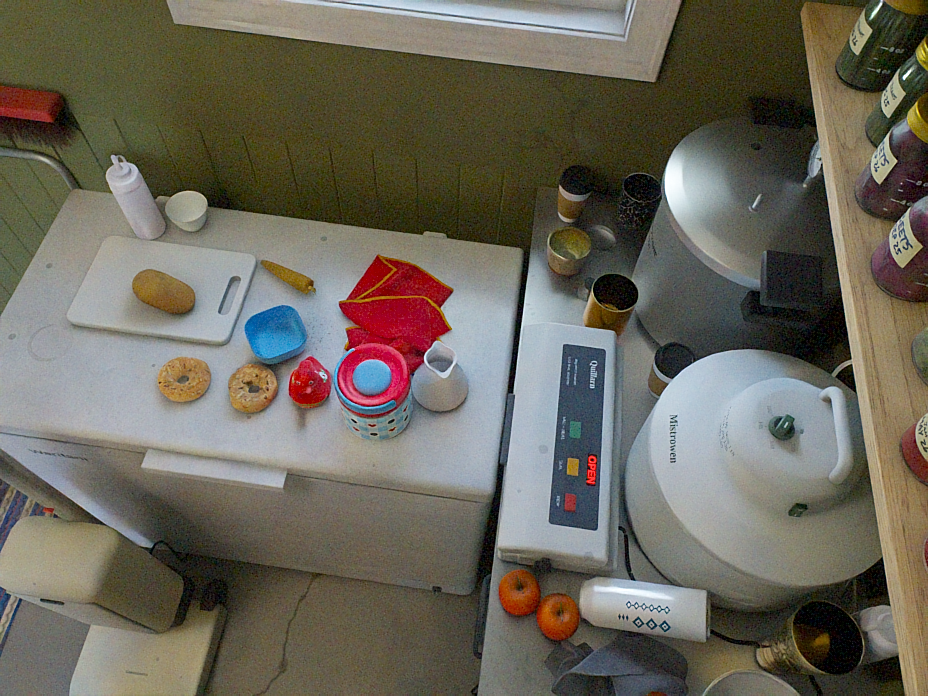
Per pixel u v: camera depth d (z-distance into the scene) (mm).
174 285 1306
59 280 1381
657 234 1168
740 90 1223
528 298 1333
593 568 1046
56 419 1237
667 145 1344
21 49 1370
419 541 1508
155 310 1335
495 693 998
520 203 1533
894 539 656
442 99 1327
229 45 1293
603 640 1037
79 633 1855
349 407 1138
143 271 1313
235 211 1482
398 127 1400
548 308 1324
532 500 1047
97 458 1334
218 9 1218
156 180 1638
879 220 848
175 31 1284
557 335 1191
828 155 902
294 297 1378
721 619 1057
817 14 1042
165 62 1346
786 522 911
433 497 1257
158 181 1640
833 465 891
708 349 1199
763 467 893
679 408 1002
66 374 1280
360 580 1941
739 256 1019
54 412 1243
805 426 915
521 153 1412
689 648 1035
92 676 1739
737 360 1047
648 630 984
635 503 1063
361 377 1151
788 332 1137
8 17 1312
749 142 1109
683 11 1118
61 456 1352
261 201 1648
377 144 1446
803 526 910
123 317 1325
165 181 1637
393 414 1164
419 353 1306
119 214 1467
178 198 1431
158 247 1408
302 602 1909
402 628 1883
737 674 965
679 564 1007
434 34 1199
